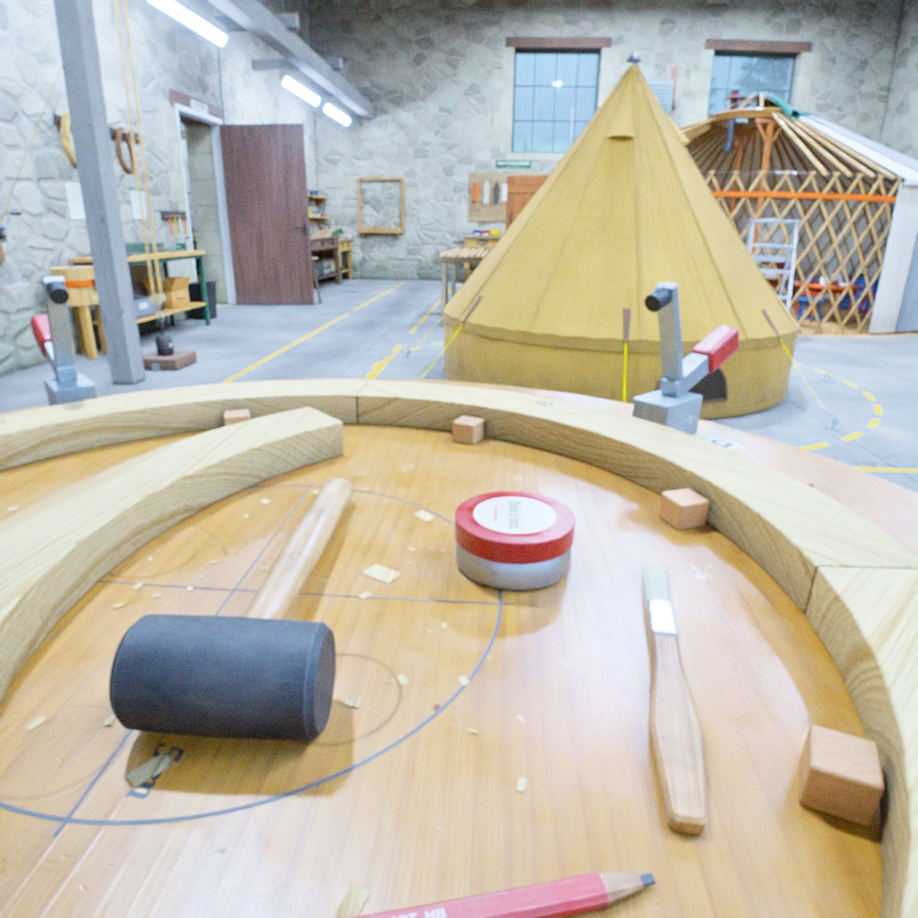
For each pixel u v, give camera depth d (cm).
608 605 43.1
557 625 40.9
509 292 385.3
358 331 648.2
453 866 25.1
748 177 1007.7
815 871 24.7
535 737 31.8
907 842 22.1
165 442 74.3
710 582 45.9
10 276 456.6
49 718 32.3
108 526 45.8
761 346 356.4
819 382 456.0
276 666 29.0
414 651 38.3
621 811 27.6
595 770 29.8
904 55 1036.3
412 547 50.7
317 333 635.0
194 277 741.2
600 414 73.0
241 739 31.4
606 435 65.8
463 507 48.4
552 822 27.1
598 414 72.9
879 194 908.5
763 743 31.3
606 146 386.1
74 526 44.7
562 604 43.2
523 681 35.8
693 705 32.6
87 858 24.9
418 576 46.5
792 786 28.7
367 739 31.5
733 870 24.8
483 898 23.1
